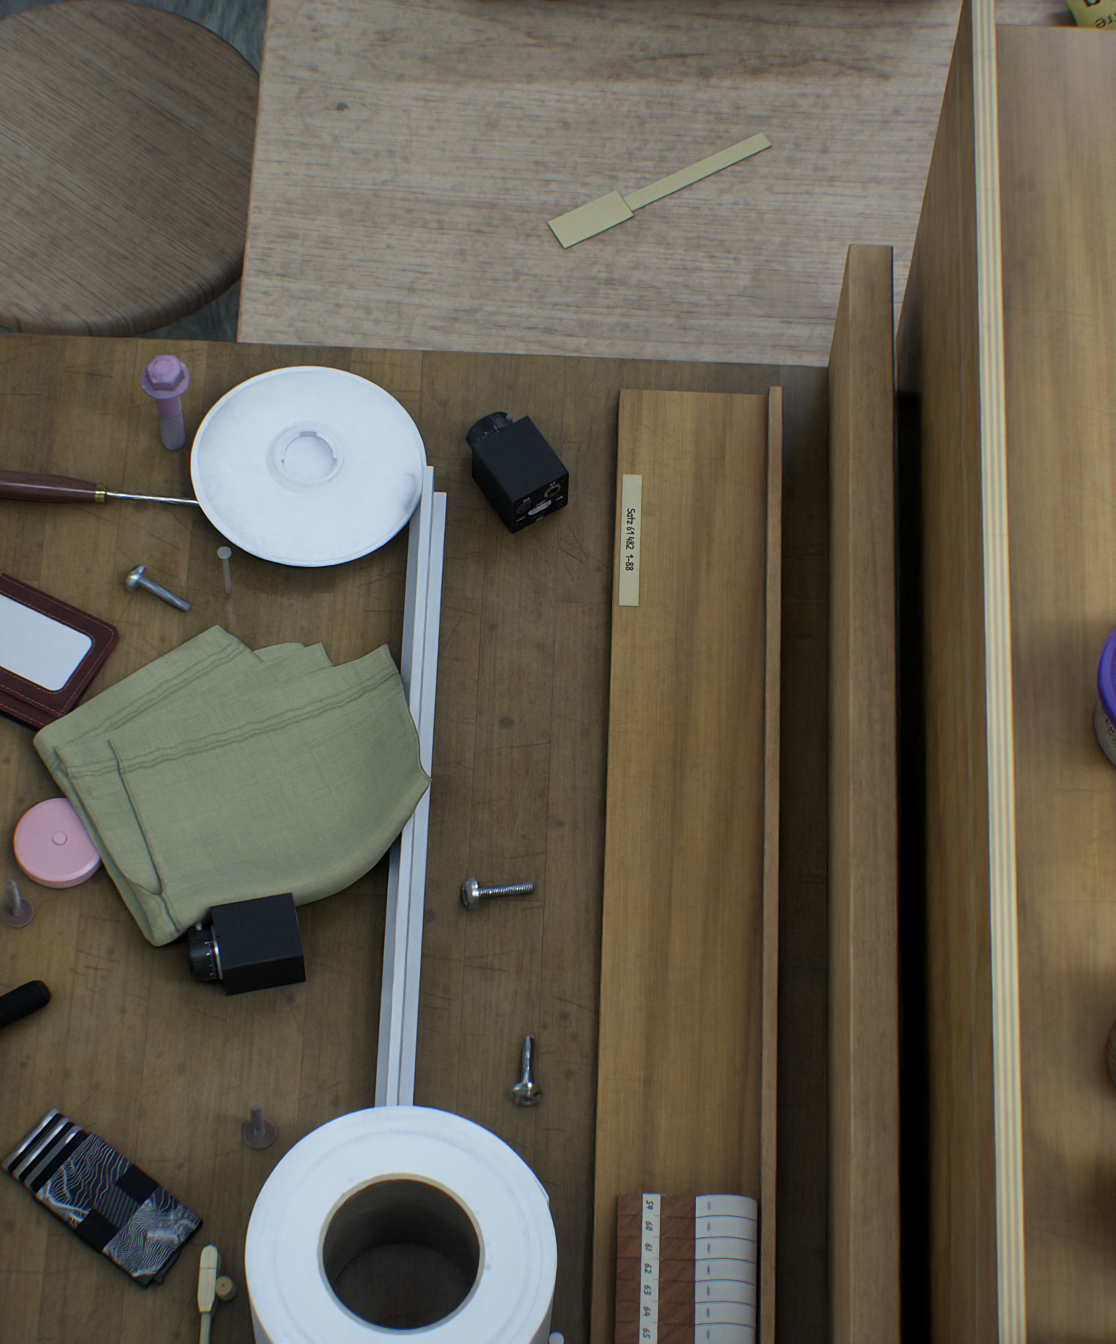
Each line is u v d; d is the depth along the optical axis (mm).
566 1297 1884
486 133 2342
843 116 2354
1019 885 1656
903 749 2004
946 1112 1729
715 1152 1909
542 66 2366
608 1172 1903
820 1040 1951
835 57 2375
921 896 1880
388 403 2109
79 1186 1897
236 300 3151
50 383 2124
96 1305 1877
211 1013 1950
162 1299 1879
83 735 2013
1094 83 1857
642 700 2026
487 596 2067
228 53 2720
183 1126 1922
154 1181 1900
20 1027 1944
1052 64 1862
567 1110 1930
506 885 1980
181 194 2666
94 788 1990
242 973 1930
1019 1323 1513
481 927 1976
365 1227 1855
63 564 2070
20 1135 1917
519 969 1966
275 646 2048
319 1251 1782
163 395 2039
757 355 2271
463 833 2001
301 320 2276
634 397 2114
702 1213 1877
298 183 2322
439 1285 1886
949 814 1769
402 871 1952
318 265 2294
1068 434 1764
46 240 2645
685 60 2371
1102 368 1781
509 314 2281
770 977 1943
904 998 1944
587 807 2010
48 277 2629
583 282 2293
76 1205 1893
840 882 1906
